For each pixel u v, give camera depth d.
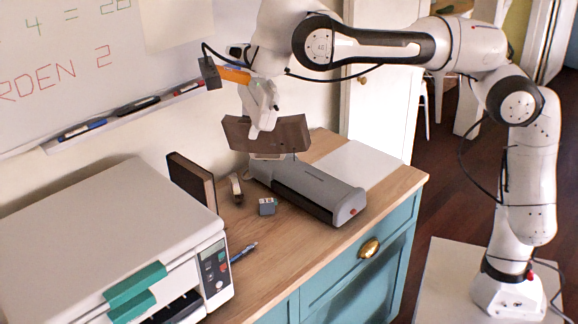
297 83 1.576
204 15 1.179
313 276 1.153
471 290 1.219
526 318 1.129
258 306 1.018
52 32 0.909
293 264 1.128
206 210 0.926
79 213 0.924
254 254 1.162
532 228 0.932
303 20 0.765
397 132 2.066
